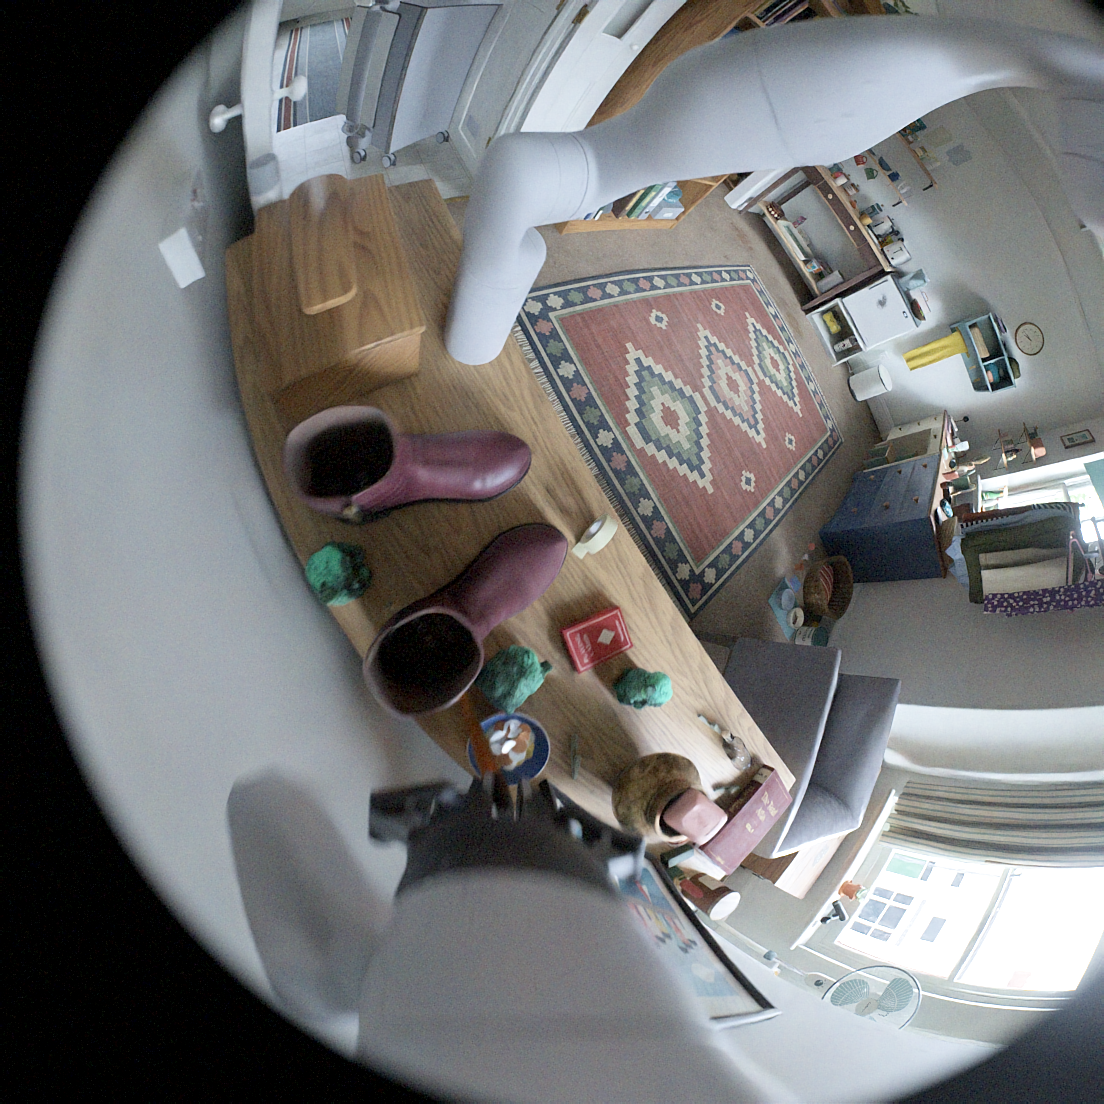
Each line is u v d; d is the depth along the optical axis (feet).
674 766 1.408
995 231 5.338
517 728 1.270
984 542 3.990
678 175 0.624
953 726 3.619
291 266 0.698
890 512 6.416
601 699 1.566
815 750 2.716
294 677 0.575
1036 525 3.300
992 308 6.558
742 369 6.834
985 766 3.389
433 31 1.321
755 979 0.711
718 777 1.852
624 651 1.624
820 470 7.870
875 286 7.410
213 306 0.649
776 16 1.565
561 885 0.170
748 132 0.404
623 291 5.439
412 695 0.776
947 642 4.557
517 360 1.627
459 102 3.090
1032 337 6.007
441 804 0.393
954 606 5.064
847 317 8.451
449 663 0.975
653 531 4.969
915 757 4.469
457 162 3.886
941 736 3.857
